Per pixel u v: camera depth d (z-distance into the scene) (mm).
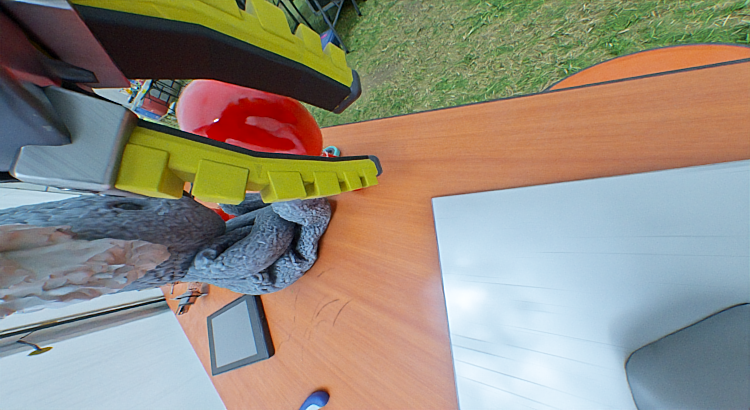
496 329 108
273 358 212
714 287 75
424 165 164
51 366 270
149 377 280
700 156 90
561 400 90
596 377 86
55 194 1545
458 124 156
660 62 288
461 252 125
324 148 241
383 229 172
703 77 95
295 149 94
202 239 136
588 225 97
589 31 698
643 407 75
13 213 87
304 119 92
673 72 101
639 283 85
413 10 1189
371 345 156
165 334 361
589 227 97
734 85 89
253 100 74
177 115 76
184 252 125
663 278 82
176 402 254
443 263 129
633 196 91
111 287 88
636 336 83
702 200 81
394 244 164
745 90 87
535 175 122
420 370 134
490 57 872
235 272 143
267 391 207
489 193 124
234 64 50
